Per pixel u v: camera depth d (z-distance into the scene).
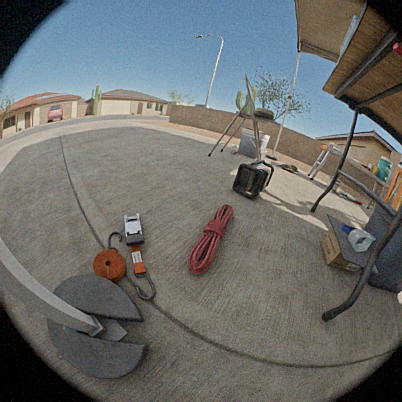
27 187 0.241
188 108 4.359
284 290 0.271
